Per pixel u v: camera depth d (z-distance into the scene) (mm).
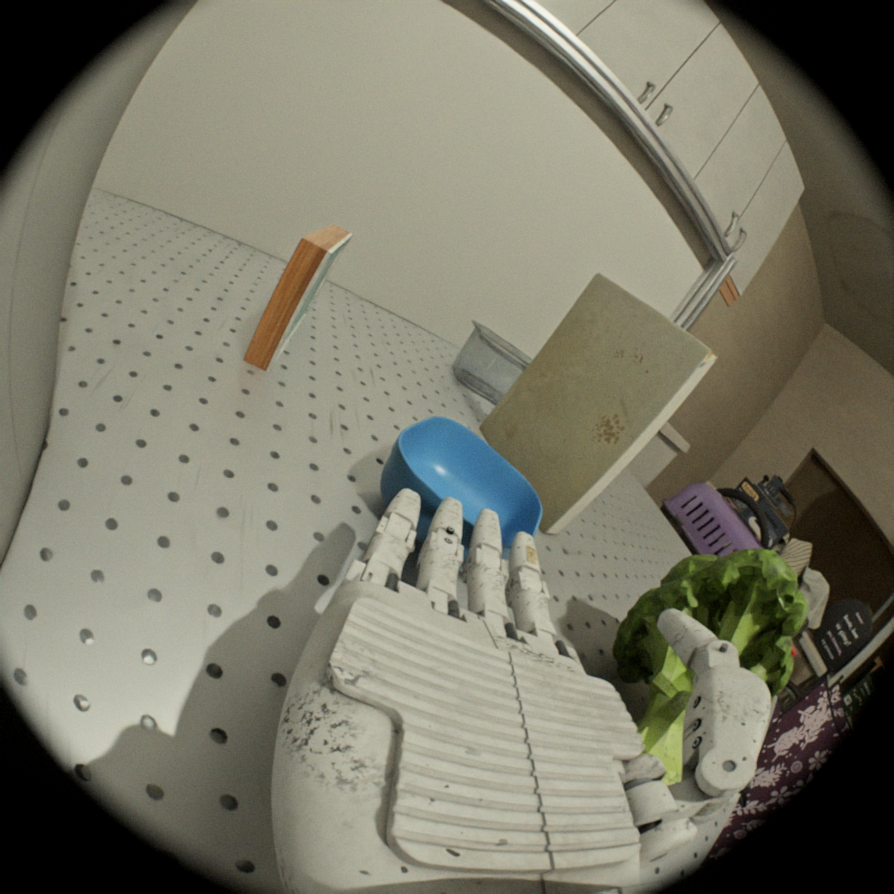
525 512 267
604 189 536
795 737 470
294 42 285
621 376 306
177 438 171
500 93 404
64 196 55
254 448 204
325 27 281
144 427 159
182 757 67
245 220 437
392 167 451
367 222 494
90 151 56
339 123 389
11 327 52
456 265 573
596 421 316
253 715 97
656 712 140
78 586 85
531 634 118
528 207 536
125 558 108
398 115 402
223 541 148
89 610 82
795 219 1475
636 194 551
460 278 588
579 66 359
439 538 149
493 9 301
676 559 519
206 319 269
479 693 60
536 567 160
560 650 107
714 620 167
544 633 116
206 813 55
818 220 1333
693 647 94
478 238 552
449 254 558
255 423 220
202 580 127
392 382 389
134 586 103
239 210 425
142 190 345
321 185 441
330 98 361
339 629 69
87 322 171
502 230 552
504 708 59
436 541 146
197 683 94
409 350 499
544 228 565
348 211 476
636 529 502
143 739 63
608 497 532
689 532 1015
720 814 121
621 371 307
